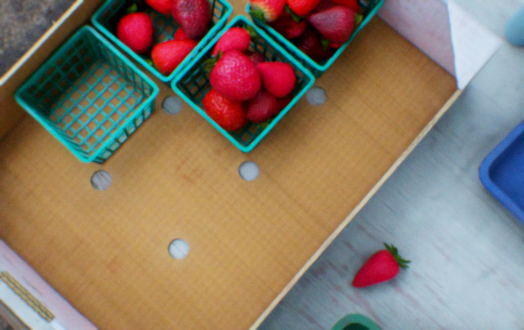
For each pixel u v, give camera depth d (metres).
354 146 0.802
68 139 0.779
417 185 0.799
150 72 0.818
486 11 0.835
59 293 0.775
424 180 0.800
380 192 0.798
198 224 0.787
